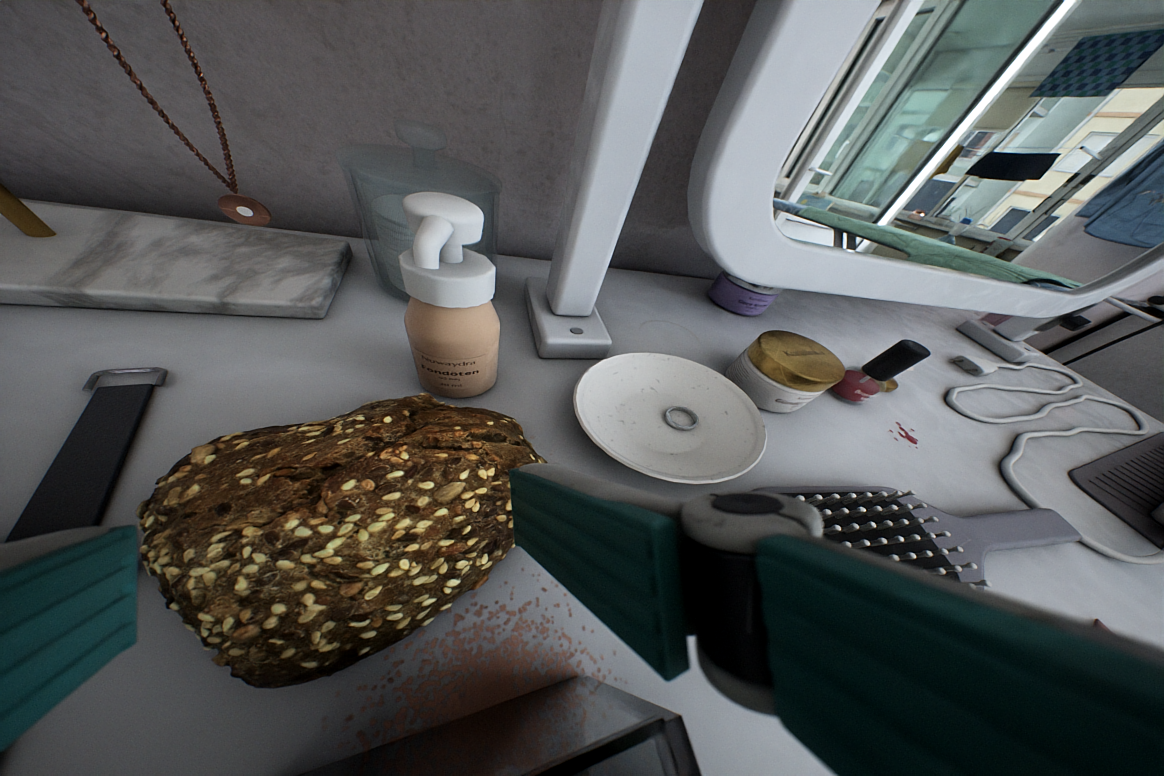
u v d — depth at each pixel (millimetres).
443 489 110
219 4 172
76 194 221
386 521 99
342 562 92
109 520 111
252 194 242
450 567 106
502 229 306
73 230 180
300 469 105
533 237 319
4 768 77
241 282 184
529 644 116
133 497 117
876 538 165
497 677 108
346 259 233
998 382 399
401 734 95
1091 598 197
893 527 171
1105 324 900
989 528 196
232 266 191
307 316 192
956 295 289
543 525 72
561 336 211
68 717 84
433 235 98
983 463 269
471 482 117
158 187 227
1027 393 398
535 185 280
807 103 138
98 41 173
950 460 260
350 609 89
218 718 89
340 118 218
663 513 51
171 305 170
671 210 328
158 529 98
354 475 103
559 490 65
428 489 109
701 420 214
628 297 313
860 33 124
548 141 255
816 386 215
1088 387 472
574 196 167
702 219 173
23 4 160
